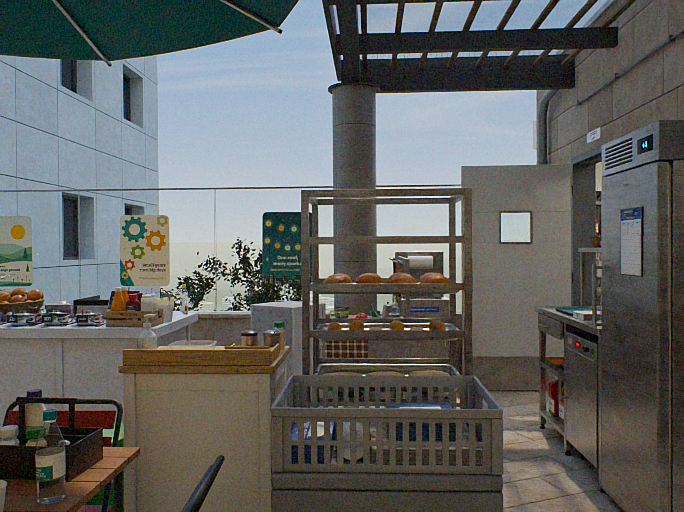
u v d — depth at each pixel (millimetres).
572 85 5368
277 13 2009
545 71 5379
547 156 6206
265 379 2214
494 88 5407
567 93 5571
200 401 2243
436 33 4505
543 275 5421
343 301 5234
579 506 3023
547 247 5415
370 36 4533
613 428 2980
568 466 3577
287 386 1770
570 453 3755
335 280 2061
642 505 2667
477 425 1805
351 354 3252
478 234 5448
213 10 2055
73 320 4204
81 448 1582
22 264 5996
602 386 3117
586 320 3472
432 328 2133
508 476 3425
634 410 2741
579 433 3494
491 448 1499
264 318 4988
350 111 5180
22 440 1643
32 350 3839
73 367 3825
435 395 5186
